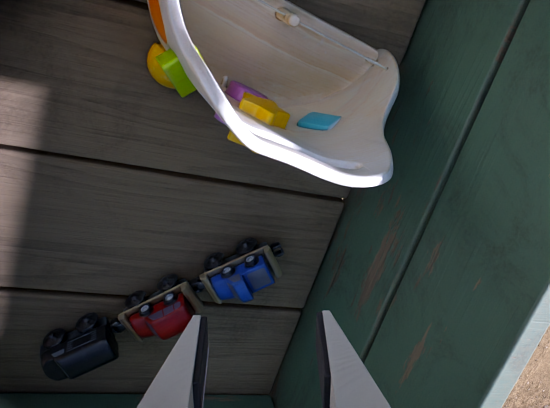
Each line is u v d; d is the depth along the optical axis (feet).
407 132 1.874
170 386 0.634
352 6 1.799
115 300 2.002
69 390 2.104
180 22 1.353
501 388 1.441
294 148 1.435
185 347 0.686
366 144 1.538
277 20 1.678
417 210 1.772
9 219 1.767
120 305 2.013
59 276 1.899
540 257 1.354
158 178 1.854
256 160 1.928
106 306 1.998
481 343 1.472
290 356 2.336
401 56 1.923
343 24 1.815
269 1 1.646
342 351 0.695
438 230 1.676
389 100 1.673
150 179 1.847
